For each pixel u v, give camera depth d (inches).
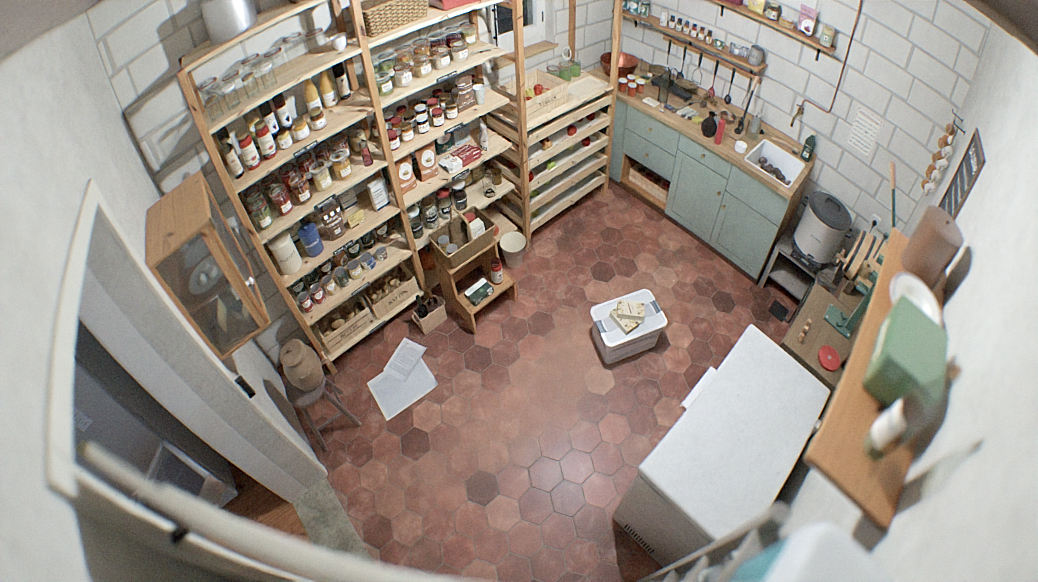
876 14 69.78
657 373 108.24
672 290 124.97
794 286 115.97
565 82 110.83
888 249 44.65
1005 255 24.07
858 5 72.65
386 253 107.26
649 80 134.65
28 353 13.27
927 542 17.52
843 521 35.08
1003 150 30.44
